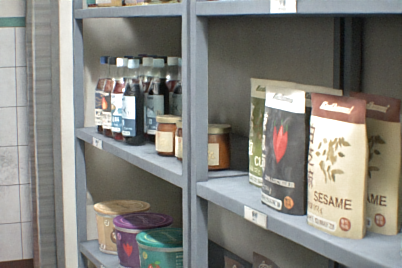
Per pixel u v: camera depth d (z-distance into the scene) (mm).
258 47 2475
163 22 2930
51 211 2992
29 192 4156
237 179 1864
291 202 1513
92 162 2891
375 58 1929
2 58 4012
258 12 1514
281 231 1482
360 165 1326
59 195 2903
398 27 1837
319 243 1362
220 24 2712
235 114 2649
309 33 2199
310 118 1570
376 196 1377
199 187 1817
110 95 2504
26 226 4172
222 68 2718
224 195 1700
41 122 2935
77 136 2750
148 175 2983
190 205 1889
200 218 1847
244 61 2567
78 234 2816
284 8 1416
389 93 1886
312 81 2201
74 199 2881
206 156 1834
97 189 2911
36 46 2892
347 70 1972
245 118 2584
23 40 4044
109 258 2629
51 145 2961
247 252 2624
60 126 2827
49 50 2913
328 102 1412
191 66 1817
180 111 2408
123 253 2489
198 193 1824
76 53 2725
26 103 4092
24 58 4058
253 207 1584
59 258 2971
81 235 2813
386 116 1354
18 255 4173
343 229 1353
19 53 4044
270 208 1573
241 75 2592
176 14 1883
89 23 2821
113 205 2729
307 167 1509
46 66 2916
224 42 2692
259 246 2544
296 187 1506
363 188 1373
